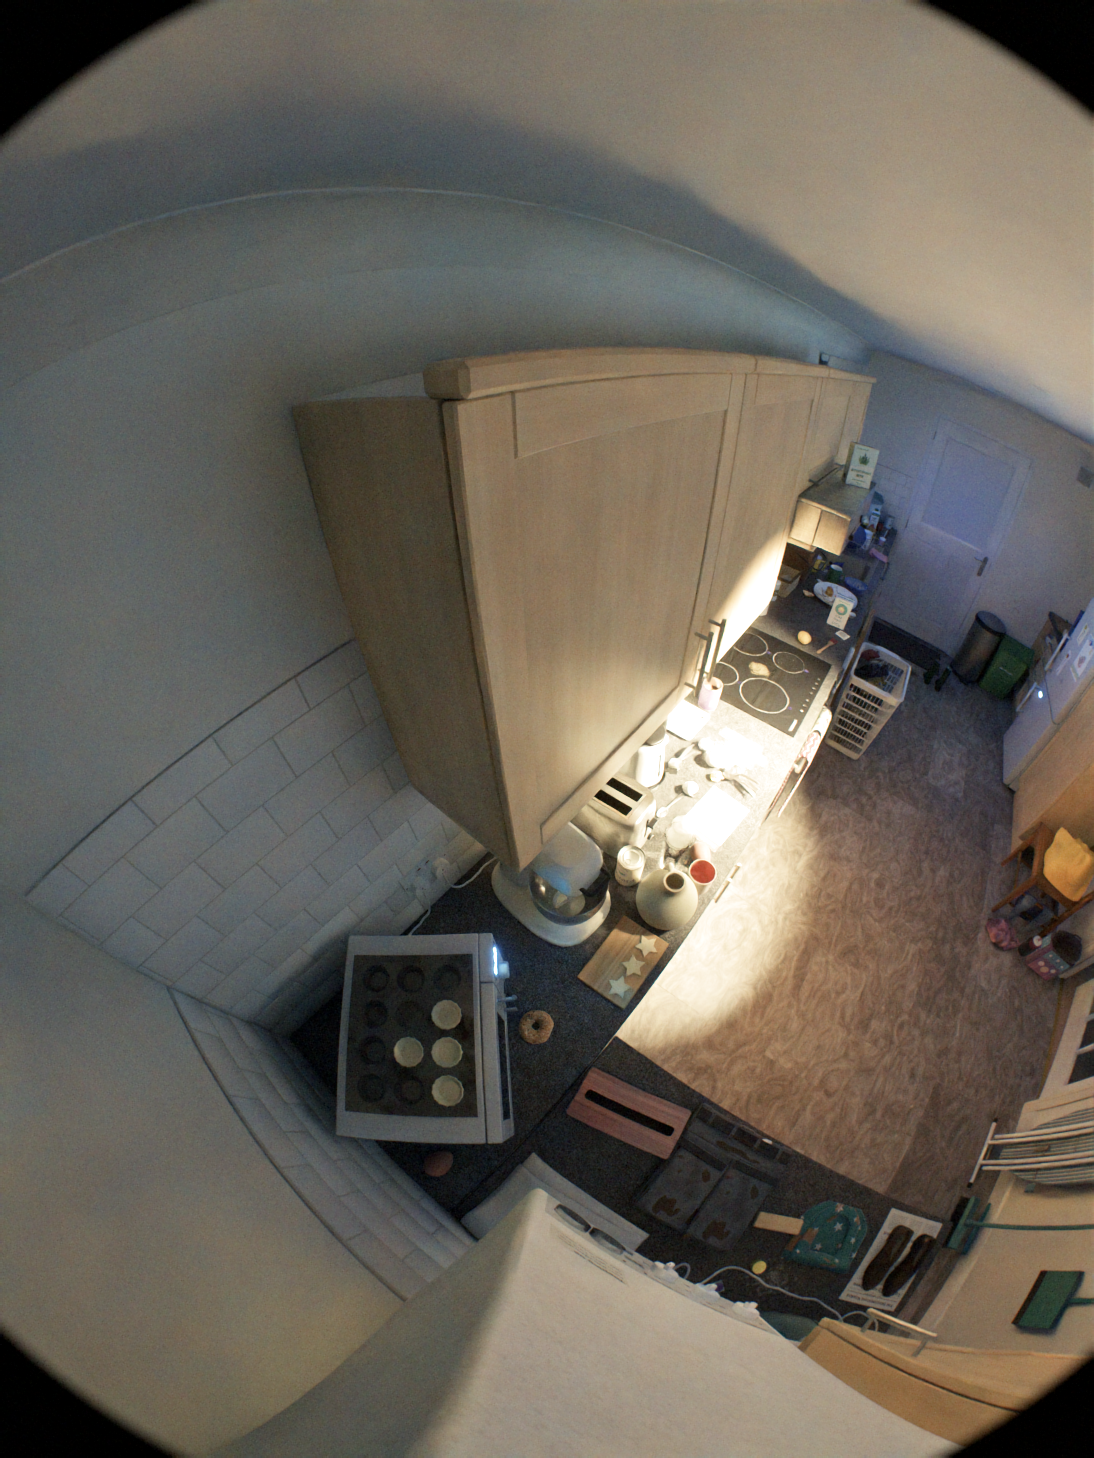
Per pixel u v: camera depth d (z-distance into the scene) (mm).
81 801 424
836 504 1170
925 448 2769
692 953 2037
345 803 844
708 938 2082
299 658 638
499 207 385
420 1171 804
